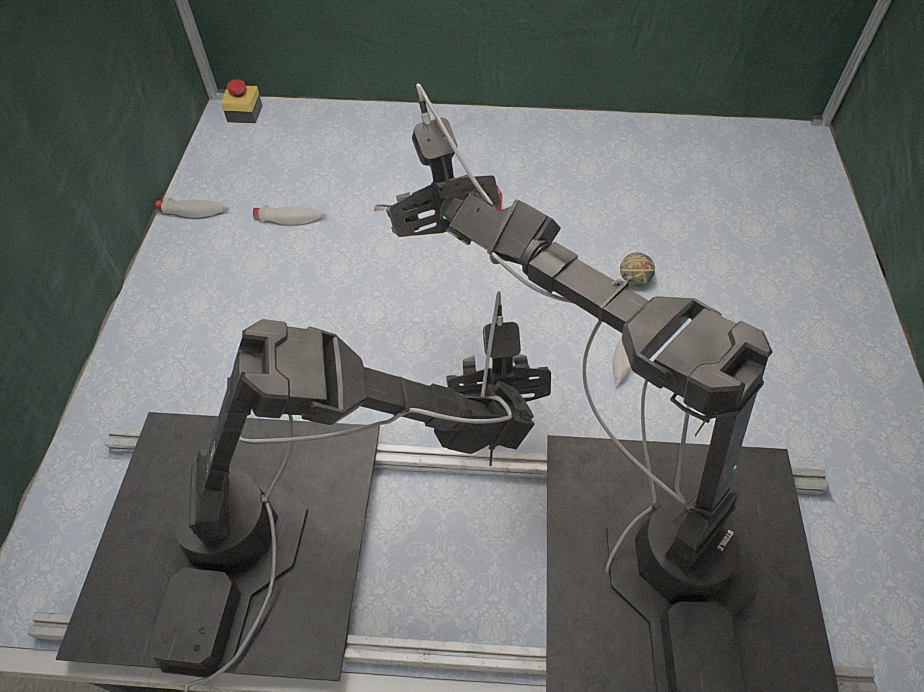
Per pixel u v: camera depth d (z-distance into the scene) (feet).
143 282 4.361
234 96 5.174
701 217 4.720
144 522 3.339
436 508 3.516
